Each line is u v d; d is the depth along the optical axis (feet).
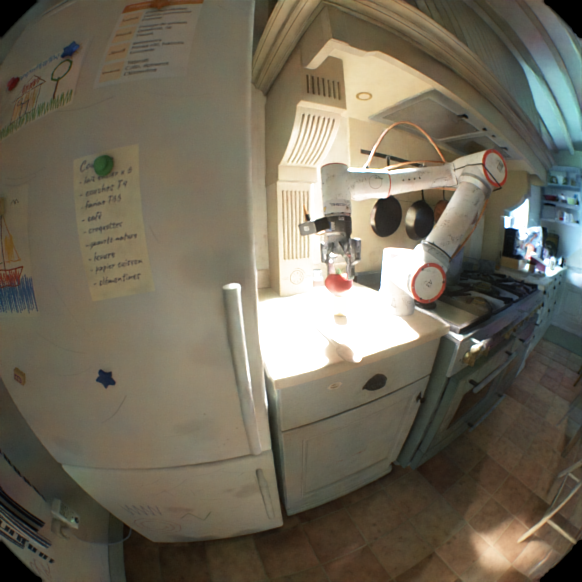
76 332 0.869
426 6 1.127
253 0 0.636
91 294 0.863
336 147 3.338
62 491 1.075
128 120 0.712
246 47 0.760
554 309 6.641
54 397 0.868
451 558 1.159
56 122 0.548
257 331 1.224
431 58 1.393
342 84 1.757
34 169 0.574
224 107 0.846
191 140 0.849
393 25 1.116
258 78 2.420
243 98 0.858
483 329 2.192
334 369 1.661
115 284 0.899
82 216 0.759
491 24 1.372
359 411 2.031
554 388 3.468
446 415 2.305
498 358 2.575
